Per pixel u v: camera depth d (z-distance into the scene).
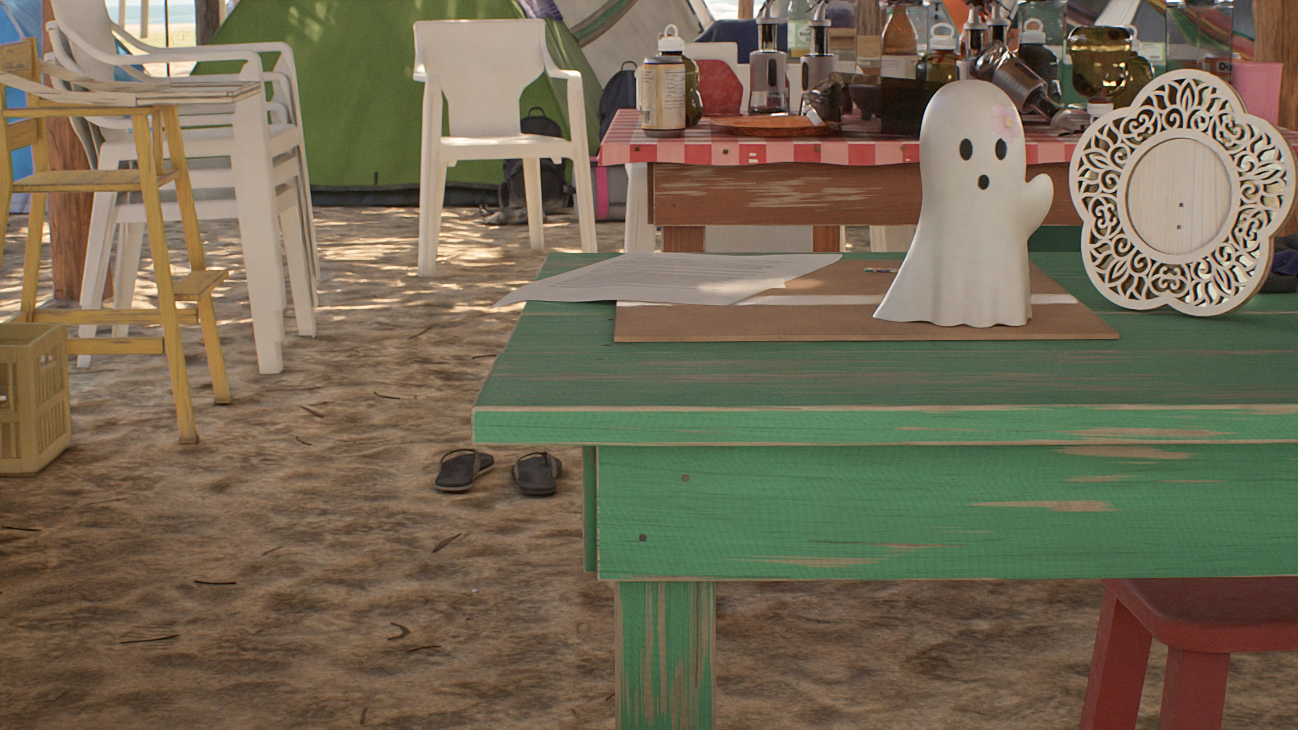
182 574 3.914
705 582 1.551
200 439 5.001
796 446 1.513
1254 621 2.007
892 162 3.410
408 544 4.099
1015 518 1.517
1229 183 1.769
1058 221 3.487
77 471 4.678
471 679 3.334
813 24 3.765
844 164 3.409
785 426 1.445
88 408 5.340
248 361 5.969
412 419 5.209
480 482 4.596
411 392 5.545
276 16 9.824
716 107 3.957
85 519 4.293
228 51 5.685
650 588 1.552
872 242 7.210
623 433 1.448
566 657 3.441
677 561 1.528
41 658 3.431
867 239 8.325
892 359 1.604
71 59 5.736
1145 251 1.803
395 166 9.573
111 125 5.720
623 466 1.518
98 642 3.503
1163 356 1.607
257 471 4.691
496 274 7.551
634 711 1.567
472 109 7.929
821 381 1.524
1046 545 1.520
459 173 9.539
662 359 1.610
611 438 1.449
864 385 1.509
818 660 3.411
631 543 1.527
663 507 1.522
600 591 3.798
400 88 9.675
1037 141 3.429
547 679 3.337
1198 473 1.509
